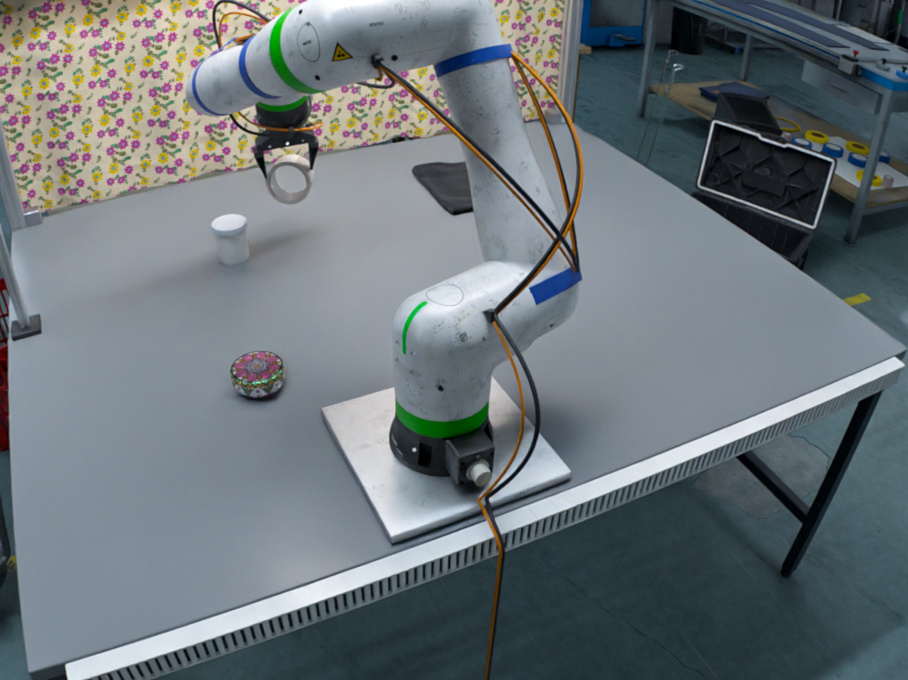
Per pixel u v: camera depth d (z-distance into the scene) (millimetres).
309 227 1686
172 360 1308
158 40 1635
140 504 1051
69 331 1372
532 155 1040
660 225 1739
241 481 1093
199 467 1111
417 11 887
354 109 1977
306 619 957
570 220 961
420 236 1660
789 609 1784
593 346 1363
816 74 3147
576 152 965
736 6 3624
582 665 1676
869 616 1756
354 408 1196
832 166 2699
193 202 1788
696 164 3909
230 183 1870
